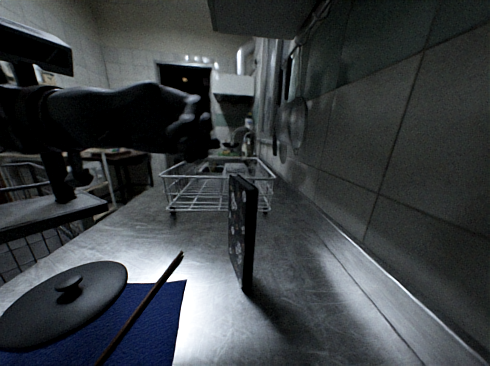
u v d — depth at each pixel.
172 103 0.172
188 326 0.207
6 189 0.486
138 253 0.325
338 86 0.386
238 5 0.499
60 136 0.160
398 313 0.210
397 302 0.212
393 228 0.248
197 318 0.217
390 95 0.256
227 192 0.688
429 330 0.177
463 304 0.172
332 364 0.179
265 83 1.502
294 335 0.203
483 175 0.159
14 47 0.351
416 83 0.220
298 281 0.279
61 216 0.432
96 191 2.299
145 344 0.187
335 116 0.394
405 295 0.202
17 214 0.421
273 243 0.375
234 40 2.438
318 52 0.480
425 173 0.208
